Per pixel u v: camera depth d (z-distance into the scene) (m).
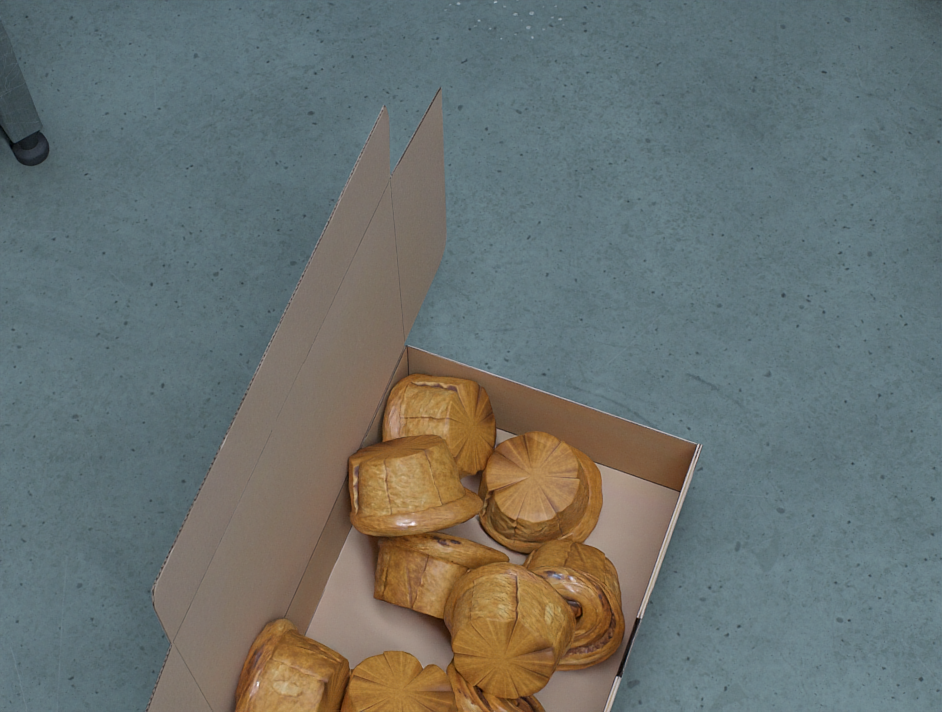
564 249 1.456
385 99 1.533
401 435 1.288
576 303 1.432
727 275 1.437
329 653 1.153
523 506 1.286
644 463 1.331
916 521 1.332
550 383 1.400
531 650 1.175
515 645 1.176
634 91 1.524
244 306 1.446
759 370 1.397
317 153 1.511
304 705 1.120
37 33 1.585
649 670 1.290
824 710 1.270
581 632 1.237
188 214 1.489
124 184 1.506
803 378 1.392
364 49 1.559
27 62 1.570
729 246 1.449
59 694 1.303
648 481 1.357
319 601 1.326
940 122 1.495
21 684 1.308
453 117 1.521
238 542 1.029
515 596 1.183
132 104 1.544
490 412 1.328
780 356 1.401
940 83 1.513
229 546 1.012
